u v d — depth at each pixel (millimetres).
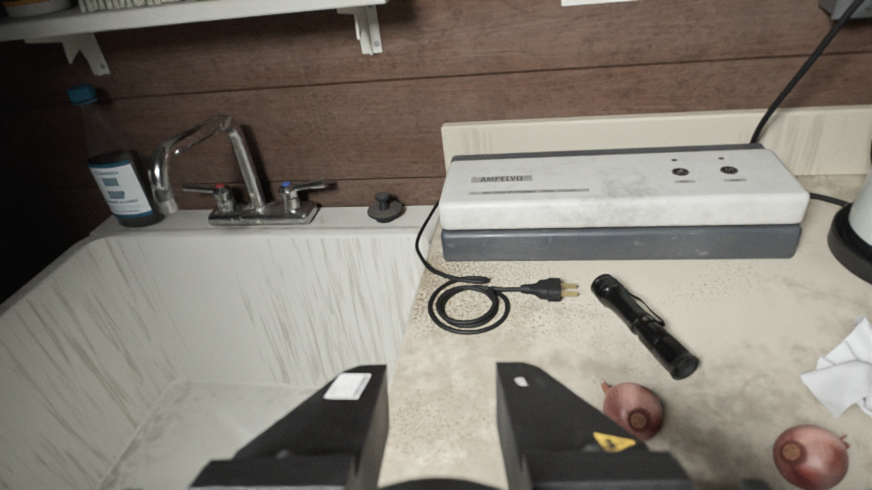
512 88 723
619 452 125
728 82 676
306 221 821
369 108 771
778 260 577
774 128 680
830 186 684
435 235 692
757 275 561
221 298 902
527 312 553
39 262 1064
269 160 847
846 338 460
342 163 830
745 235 564
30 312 760
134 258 885
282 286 866
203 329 949
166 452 900
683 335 504
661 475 115
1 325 719
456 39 698
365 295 848
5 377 721
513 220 591
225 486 116
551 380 180
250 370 988
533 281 594
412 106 760
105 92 822
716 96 688
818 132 675
